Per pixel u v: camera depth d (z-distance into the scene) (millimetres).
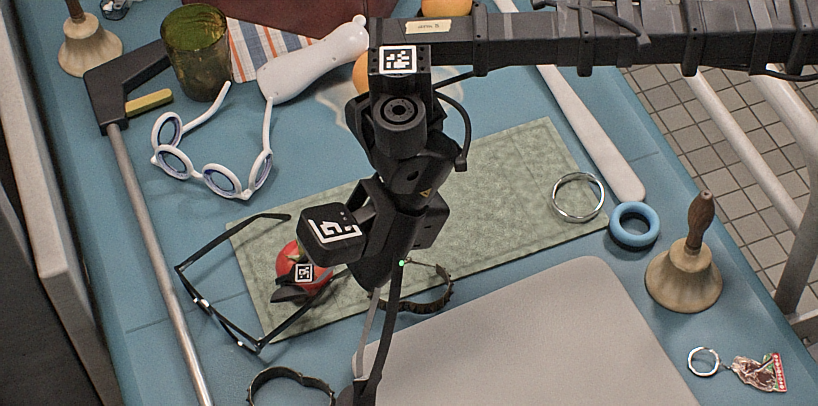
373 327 1322
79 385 1454
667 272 1311
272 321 1326
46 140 1527
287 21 1570
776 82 1265
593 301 1305
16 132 1374
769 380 1263
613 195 1415
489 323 1294
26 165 1345
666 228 1384
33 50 1592
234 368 1298
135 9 1627
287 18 1566
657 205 1404
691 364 1281
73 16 1516
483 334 1286
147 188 1447
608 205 1407
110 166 1469
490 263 1360
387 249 1112
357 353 1172
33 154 1354
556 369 1258
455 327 1292
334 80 1538
